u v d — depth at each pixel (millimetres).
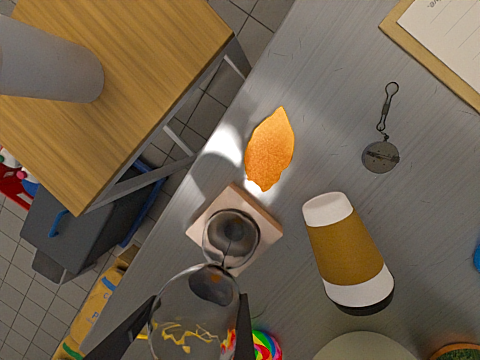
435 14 190
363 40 206
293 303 281
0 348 1844
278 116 223
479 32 188
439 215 230
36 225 895
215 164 255
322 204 208
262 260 274
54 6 357
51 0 355
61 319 1655
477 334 253
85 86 344
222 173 256
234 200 240
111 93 375
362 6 200
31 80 272
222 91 1107
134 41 350
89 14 351
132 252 1343
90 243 874
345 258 196
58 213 826
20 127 417
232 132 244
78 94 344
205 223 251
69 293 1582
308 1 205
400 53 204
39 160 428
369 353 217
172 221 280
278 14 995
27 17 368
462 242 233
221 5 1022
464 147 213
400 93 211
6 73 245
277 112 222
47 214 874
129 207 968
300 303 279
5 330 1782
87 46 363
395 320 265
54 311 1647
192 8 327
